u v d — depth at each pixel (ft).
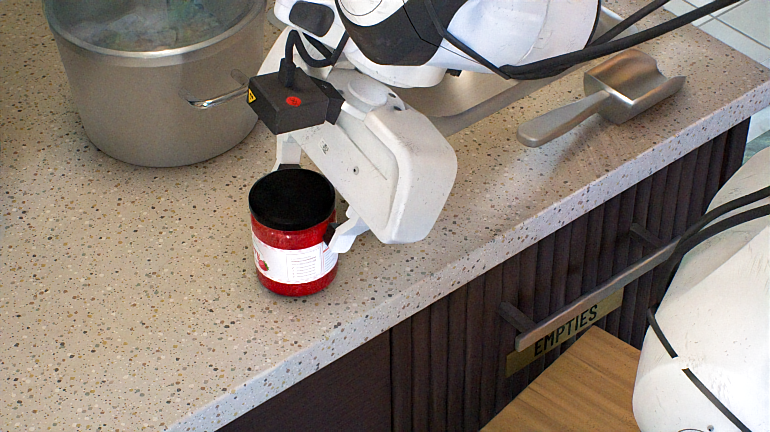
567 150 4.192
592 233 4.372
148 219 3.995
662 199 4.537
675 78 4.271
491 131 4.262
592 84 4.277
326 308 3.732
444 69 3.462
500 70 3.117
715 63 4.497
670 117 4.300
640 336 4.914
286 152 3.777
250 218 3.992
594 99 4.210
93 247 3.914
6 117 4.343
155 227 3.970
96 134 4.157
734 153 4.659
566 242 4.300
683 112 4.317
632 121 4.288
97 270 3.848
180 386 3.541
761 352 2.639
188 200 4.052
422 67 3.396
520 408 4.224
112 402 3.506
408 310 3.828
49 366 3.595
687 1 10.147
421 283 3.804
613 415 4.200
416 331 4.043
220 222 3.982
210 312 3.727
